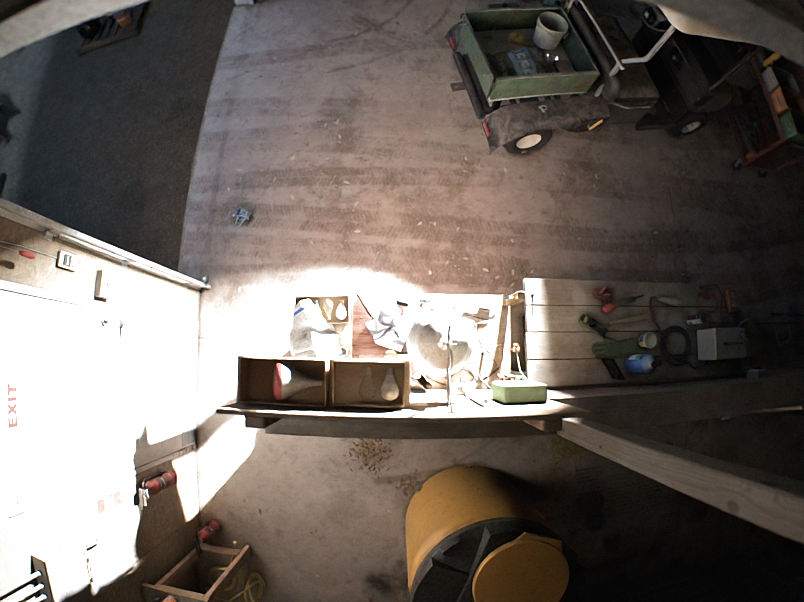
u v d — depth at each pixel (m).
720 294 2.132
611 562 2.665
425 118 3.235
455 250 3.066
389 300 2.106
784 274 3.016
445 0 3.456
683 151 3.199
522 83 2.422
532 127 2.645
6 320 1.174
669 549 2.675
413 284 3.031
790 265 3.029
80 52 3.442
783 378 1.629
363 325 2.089
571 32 2.468
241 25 3.443
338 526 2.775
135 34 3.472
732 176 3.164
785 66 2.369
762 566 2.173
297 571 2.718
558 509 2.769
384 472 2.835
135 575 1.819
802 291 2.988
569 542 2.724
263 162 3.193
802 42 0.353
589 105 2.612
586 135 3.212
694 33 1.590
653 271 3.030
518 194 3.129
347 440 2.872
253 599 2.674
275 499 2.807
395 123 3.230
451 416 1.125
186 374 2.786
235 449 2.864
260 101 3.286
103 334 1.839
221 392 2.927
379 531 2.768
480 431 1.632
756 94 3.341
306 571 2.718
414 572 1.867
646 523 2.724
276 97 3.289
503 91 2.494
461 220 3.100
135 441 2.074
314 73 3.321
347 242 3.083
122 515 1.756
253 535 2.762
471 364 1.908
